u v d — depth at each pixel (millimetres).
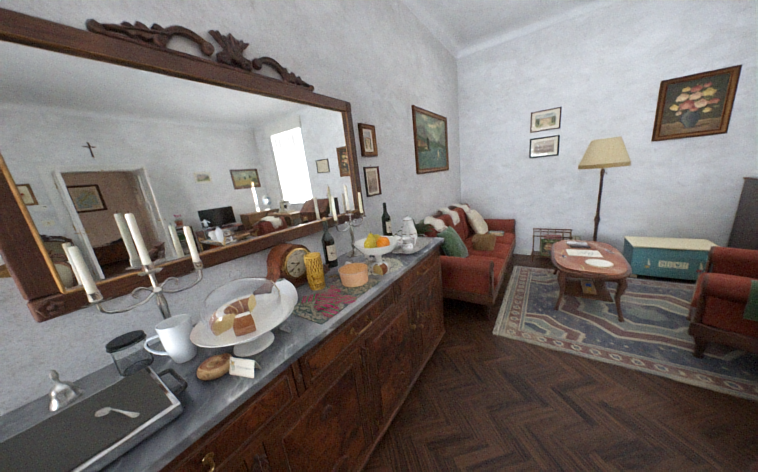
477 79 3399
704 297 1495
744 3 2150
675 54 2425
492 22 2844
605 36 2646
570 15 2742
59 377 714
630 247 2705
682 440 1170
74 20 705
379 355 1204
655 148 2664
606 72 2713
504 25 2933
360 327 1065
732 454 1099
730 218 2511
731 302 1412
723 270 1827
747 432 1174
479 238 3075
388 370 1284
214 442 599
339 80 1588
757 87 2225
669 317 1999
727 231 2544
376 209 2005
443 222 2697
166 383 684
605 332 1910
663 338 1790
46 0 665
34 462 462
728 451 1111
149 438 532
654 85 2551
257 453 698
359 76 1750
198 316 997
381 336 1210
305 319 930
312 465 870
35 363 678
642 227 2887
